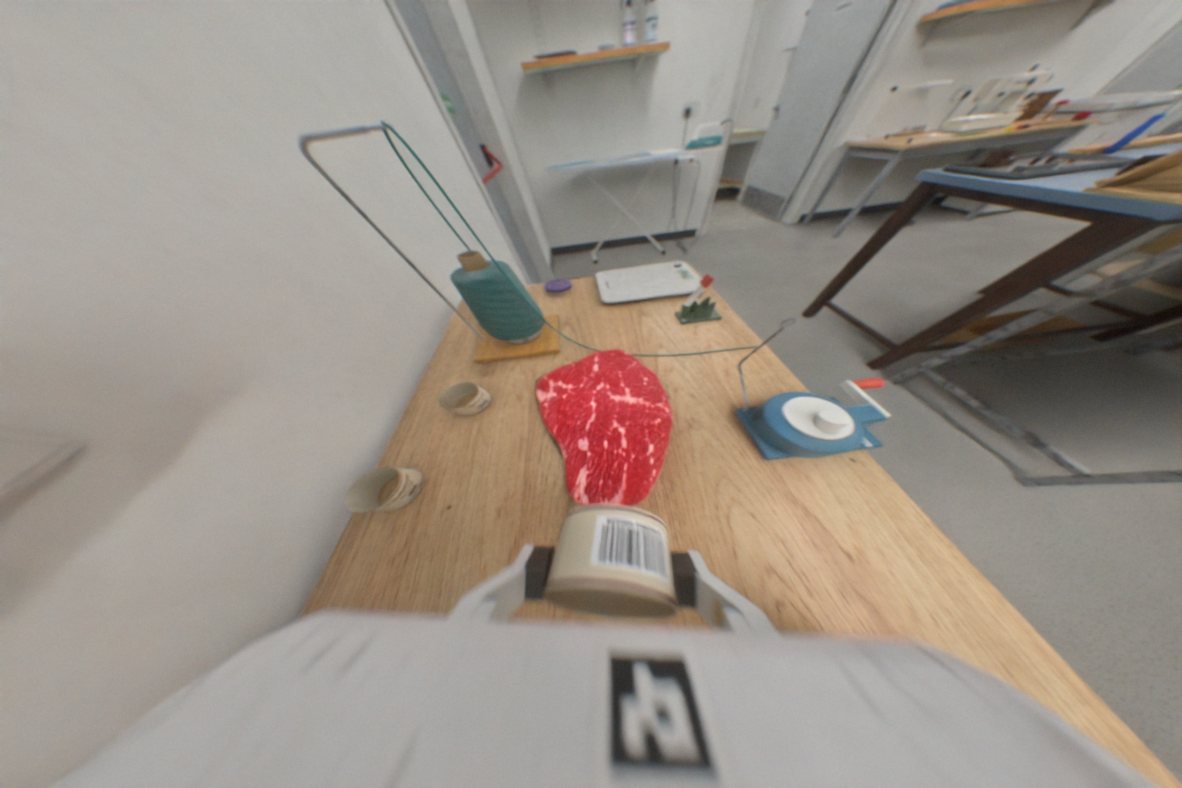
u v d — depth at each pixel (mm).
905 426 1039
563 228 2481
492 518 248
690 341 401
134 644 152
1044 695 150
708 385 336
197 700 52
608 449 269
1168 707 549
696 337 406
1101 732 140
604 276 555
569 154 1961
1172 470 616
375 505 264
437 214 598
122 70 194
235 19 275
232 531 198
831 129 2055
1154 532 744
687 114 1806
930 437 998
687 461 268
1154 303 1380
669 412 295
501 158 1469
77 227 163
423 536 242
